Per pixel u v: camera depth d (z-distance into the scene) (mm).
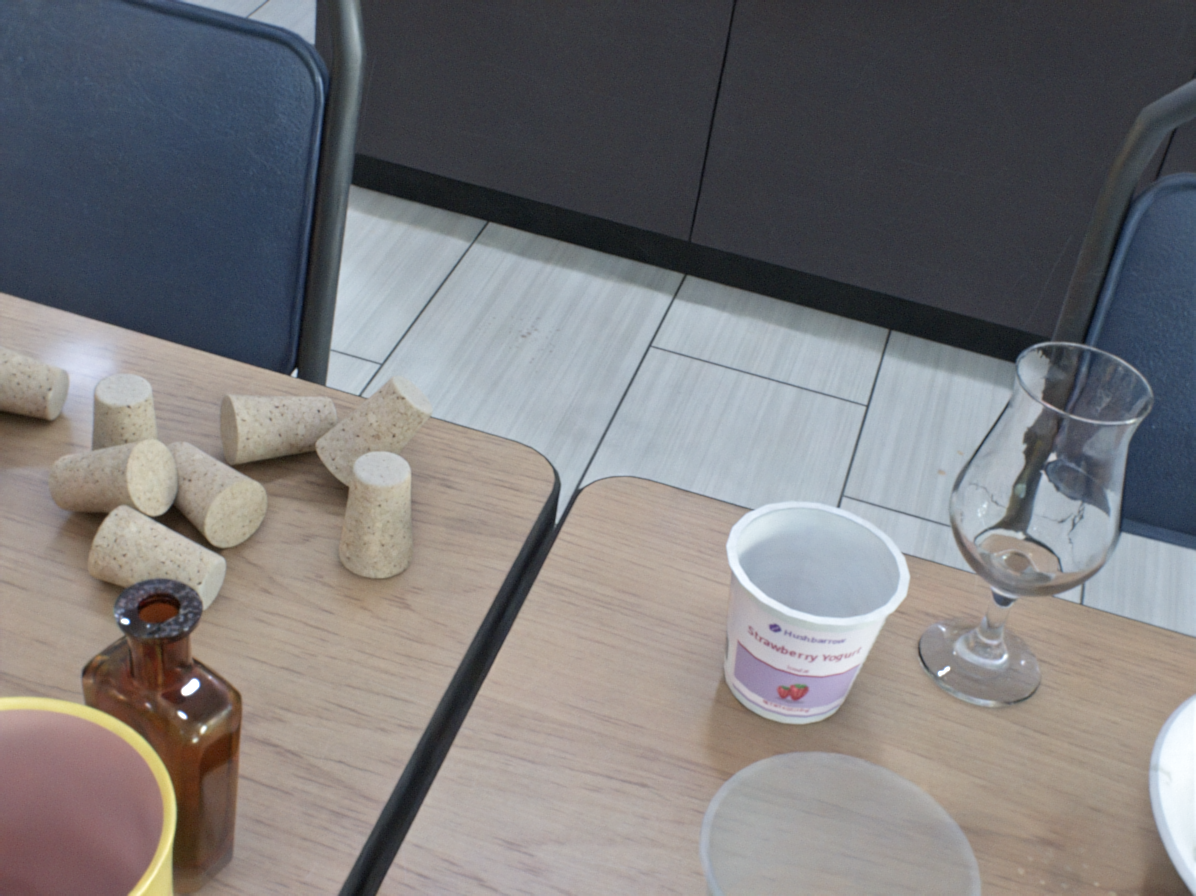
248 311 993
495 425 2009
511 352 2133
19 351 756
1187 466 996
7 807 484
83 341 768
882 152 2055
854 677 634
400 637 646
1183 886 599
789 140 2081
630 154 2154
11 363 706
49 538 663
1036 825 613
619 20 2055
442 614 659
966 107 1992
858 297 2281
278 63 924
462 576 678
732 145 2106
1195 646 703
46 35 953
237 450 697
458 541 694
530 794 593
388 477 650
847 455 2055
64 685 604
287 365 1004
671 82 2082
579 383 2100
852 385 2177
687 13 2025
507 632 656
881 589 635
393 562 668
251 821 568
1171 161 1958
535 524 709
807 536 649
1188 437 987
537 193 2225
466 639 650
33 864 501
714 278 2328
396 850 567
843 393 2160
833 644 603
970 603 706
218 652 627
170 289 1000
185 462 673
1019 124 1986
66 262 1013
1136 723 662
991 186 2039
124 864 491
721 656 661
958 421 2145
